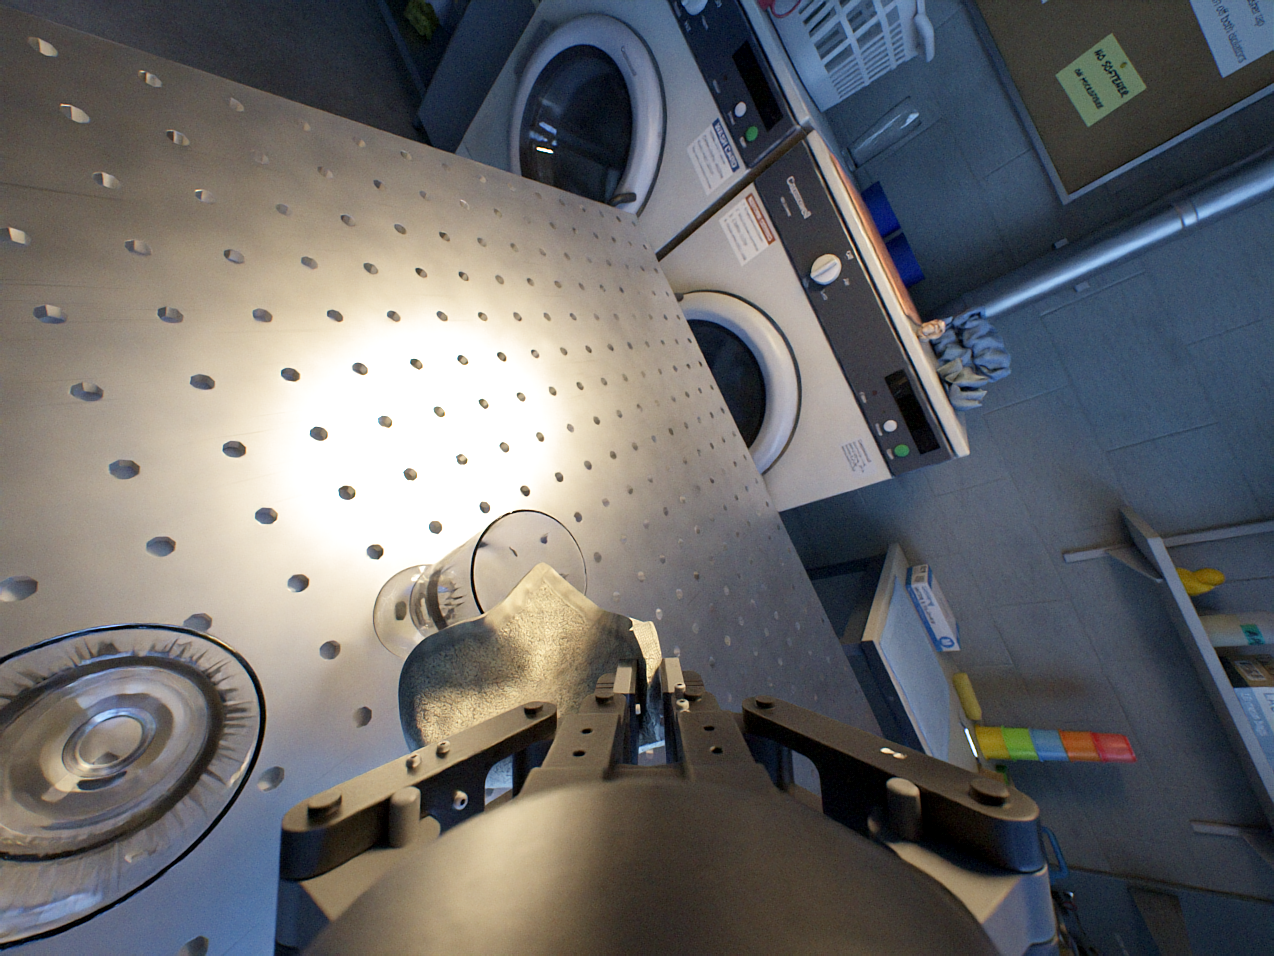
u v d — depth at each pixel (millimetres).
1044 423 1244
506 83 1206
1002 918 62
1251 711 1008
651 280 832
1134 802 1349
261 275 349
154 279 300
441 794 88
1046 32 1051
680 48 932
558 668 228
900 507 1511
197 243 325
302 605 297
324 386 354
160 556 267
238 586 278
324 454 338
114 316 279
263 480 305
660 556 588
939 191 1245
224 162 358
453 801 89
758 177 906
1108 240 1007
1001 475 1330
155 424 276
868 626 1122
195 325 308
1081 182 1080
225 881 235
